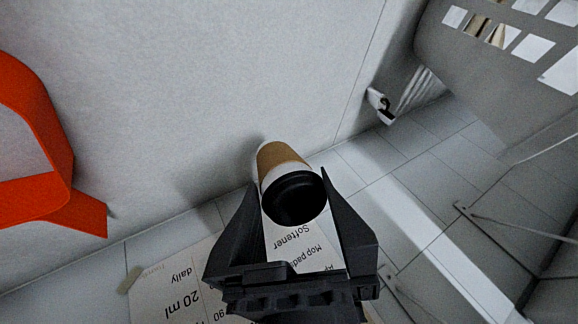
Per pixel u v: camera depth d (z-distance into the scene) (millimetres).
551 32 185
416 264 319
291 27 198
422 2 272
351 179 415
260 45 195
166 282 276
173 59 164
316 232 337
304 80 262
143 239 310
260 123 278
